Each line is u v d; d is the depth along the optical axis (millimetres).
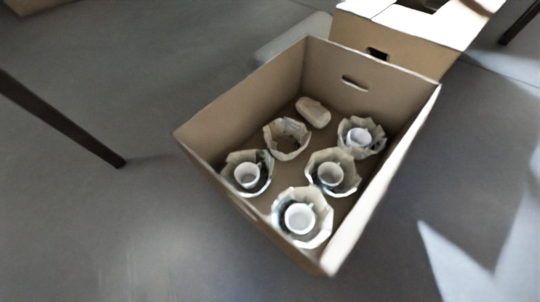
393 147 510
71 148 663
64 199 565
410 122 513
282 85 632
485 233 486
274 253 475
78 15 1205
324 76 643
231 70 867
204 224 517
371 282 439
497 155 602
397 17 609
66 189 582
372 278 443
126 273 462
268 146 560
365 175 574
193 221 522
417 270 449
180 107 752
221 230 507
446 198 535
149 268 466
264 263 465
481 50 893
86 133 500
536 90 747
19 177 608
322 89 685
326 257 376
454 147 621
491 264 451
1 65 939
